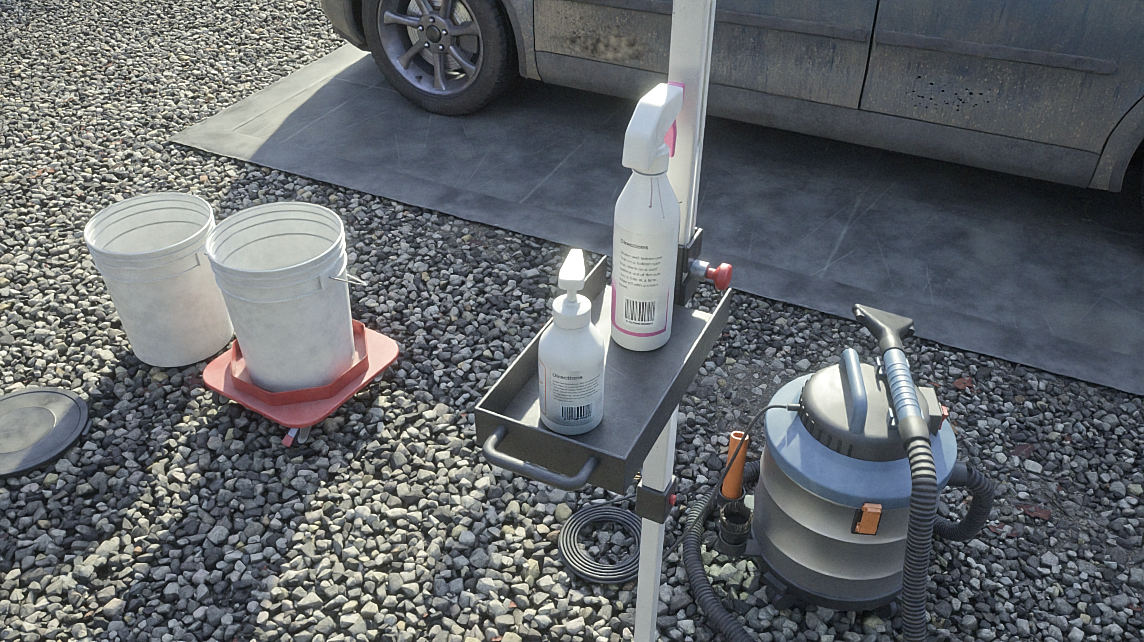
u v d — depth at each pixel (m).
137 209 2.503
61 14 4.752
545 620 1.875
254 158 3.451
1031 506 2.115
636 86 3.332
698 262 1.042
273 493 2.147
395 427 2.344
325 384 2.293
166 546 2.029
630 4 3.134
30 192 3.276
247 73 4.124
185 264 2.346
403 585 1.947
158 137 3.655
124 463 2.237
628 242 0.914
